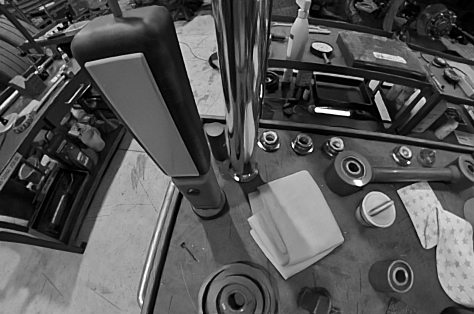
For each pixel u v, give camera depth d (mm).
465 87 696
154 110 90
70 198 1131
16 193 1001
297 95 1106
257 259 240
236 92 151
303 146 311
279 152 328
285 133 349
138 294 276
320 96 1129
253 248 247
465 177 244
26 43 1055
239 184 298
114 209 1270
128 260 1089
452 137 946
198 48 2395
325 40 836
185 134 113
